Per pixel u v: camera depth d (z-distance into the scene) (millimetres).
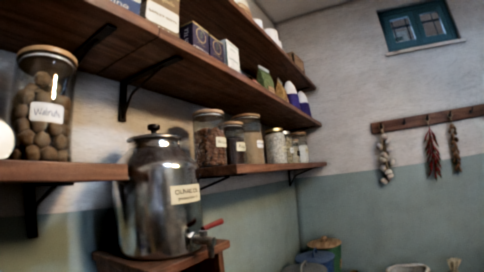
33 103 328
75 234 515
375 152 1699
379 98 1715
